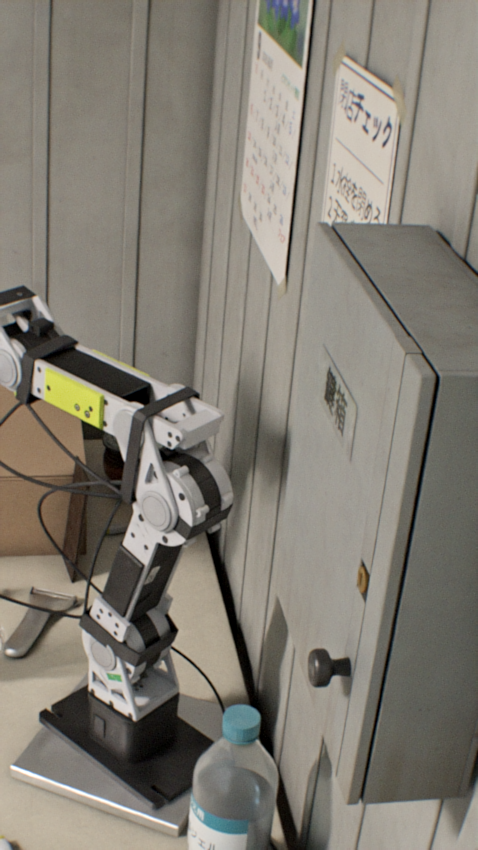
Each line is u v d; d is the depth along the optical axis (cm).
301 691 134.7
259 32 145.7
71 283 199.2
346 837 116.6
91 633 134.3
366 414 74.4
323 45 115.9
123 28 177.8
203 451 122.2
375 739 78.3
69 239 195.0
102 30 177.5
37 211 191.3
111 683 136.5
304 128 126.5
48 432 126.0
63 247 195.6
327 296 83.0
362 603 76.3
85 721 145.5
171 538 121.1
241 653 171.4
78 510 170.5
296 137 128.1
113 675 135.5
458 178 82.5
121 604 129.8
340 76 109.8
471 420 66.2
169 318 205.2
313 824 130.1
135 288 201.0
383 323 70.4
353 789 80.6
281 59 134.0
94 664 137.2
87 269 198.3
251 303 158.1
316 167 122.0
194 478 118.7
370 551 74.3
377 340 71.7
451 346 67.9
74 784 137.7
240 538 170.2
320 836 127.1
